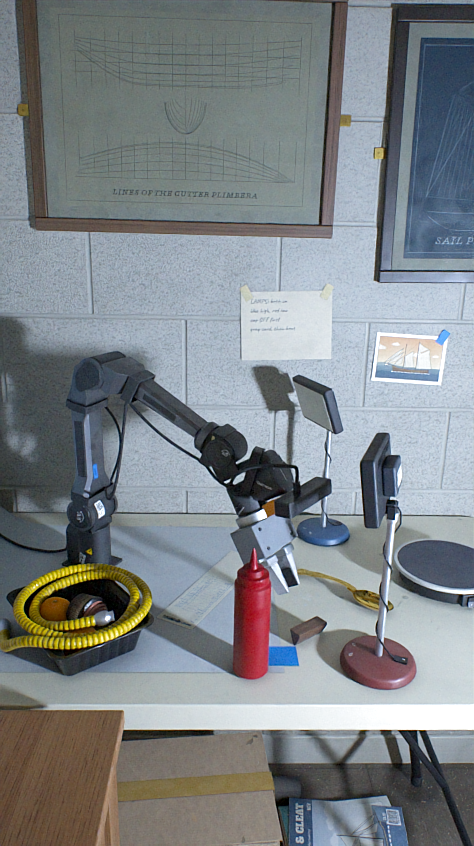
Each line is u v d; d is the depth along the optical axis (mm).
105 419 1482
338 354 1448
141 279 1391
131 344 1432
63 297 1399
